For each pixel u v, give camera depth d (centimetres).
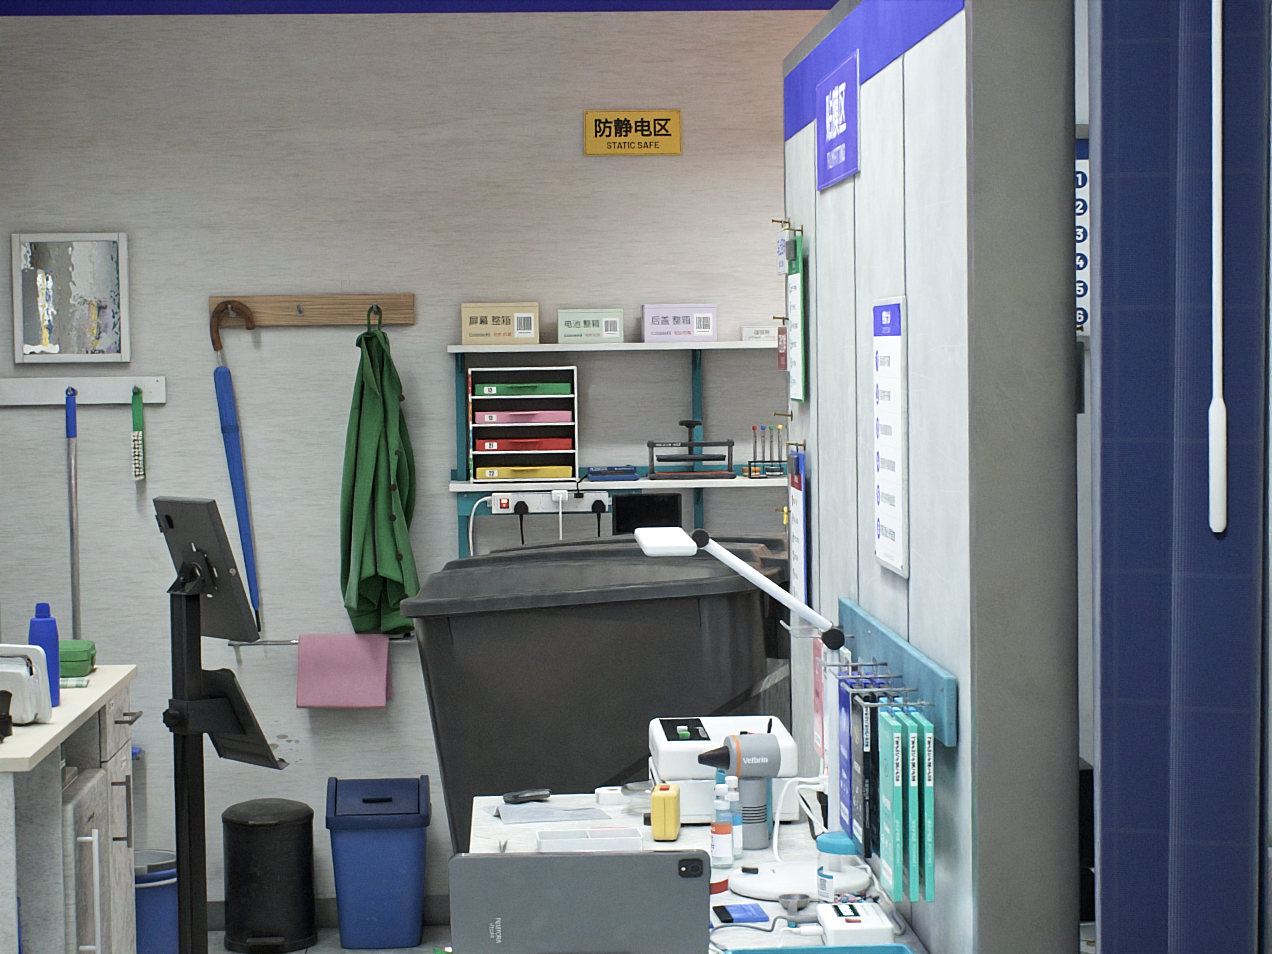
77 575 675.0
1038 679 245.4
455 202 682.3
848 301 331.7
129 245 678.6
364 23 678.7
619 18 682.0
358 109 679.8
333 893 690.2
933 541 268.0
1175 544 231.8
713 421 688.8
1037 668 245.3
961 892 254.8
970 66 242.2
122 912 602.0
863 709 277.5
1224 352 230.0
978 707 245.2
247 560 678.9
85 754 583.4
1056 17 242.2
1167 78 233.1
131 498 682.0
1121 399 235.9
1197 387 230.7
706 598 421.8
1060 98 242.6
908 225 281.1
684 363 687.6
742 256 686.9
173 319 680.2
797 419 392.8
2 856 482.7
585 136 682.8
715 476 671.6
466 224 682.8
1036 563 244.8
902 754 259.7
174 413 681.4
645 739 427.2
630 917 246.9
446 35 679.9
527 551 449.1
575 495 661.4
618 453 688.0
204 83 677.4
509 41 680.8
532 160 682.8
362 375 672.8
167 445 681.8
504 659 432.1
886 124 296.1
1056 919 246.7
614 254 685.2
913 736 255.7
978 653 245.0
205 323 680.6
